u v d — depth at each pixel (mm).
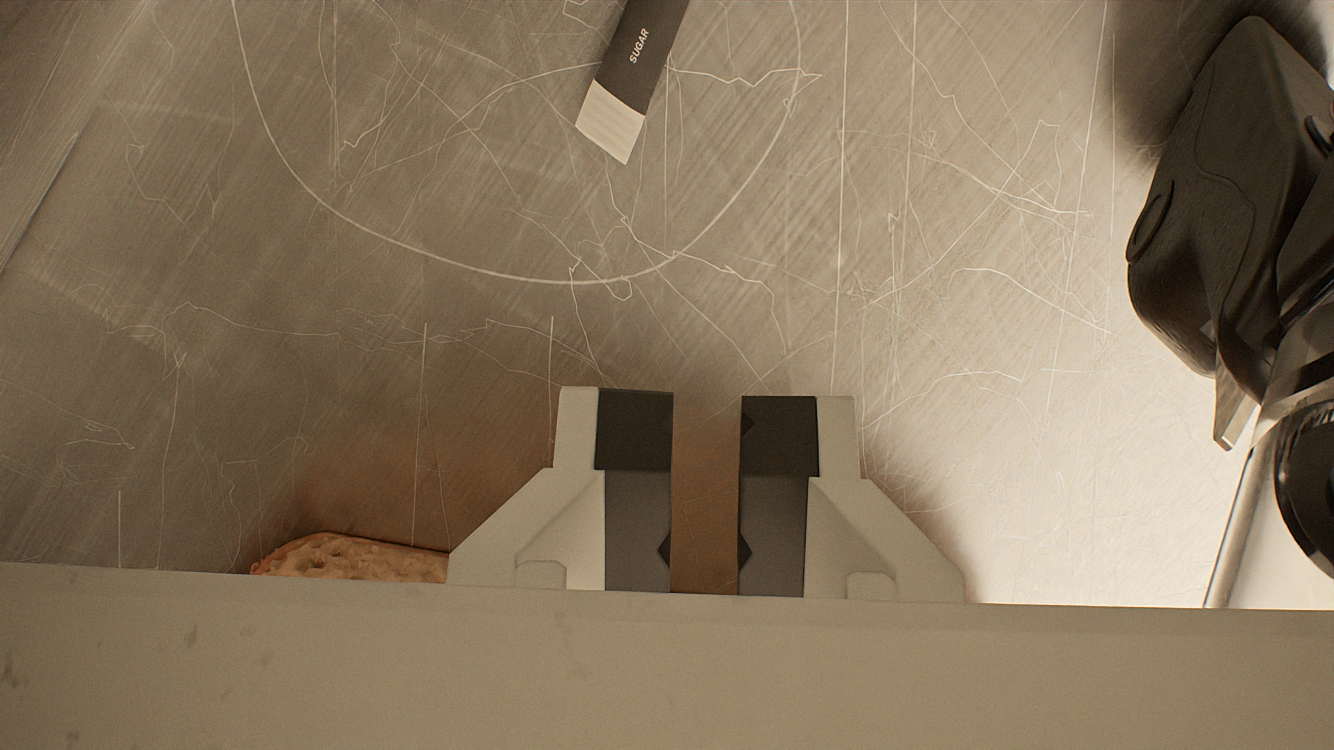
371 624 232
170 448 489
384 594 237
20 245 480
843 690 227
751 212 450
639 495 272
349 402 478
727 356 460
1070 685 228
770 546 274
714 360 461
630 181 452
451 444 477
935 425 457
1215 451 449
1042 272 443
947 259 446
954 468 459
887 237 447
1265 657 231
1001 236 442
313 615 233
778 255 452
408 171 459
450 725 222
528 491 265
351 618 233
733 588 476
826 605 238
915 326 451
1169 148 417
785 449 274
